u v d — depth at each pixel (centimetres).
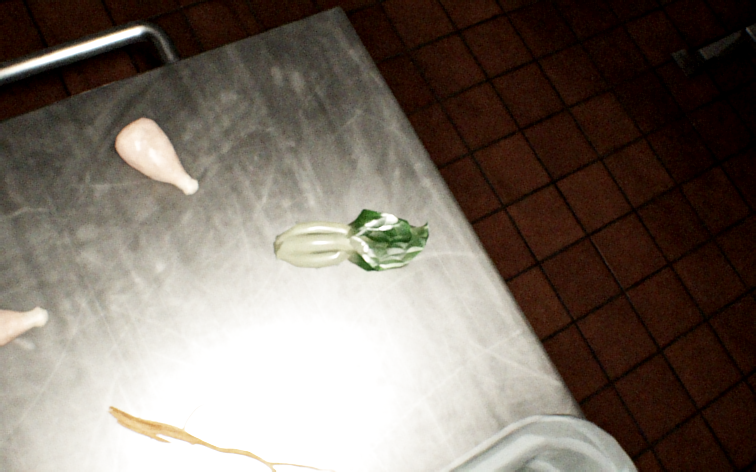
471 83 163.3
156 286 43.8
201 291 44.3
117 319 42.6
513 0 174.8
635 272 155.1
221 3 156.2
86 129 46.4
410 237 45.9
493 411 45.7
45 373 40.7
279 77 50.9
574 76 170.6
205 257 45.1
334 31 53.3
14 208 43.6
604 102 169.8
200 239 45.5
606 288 152.1
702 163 169.7
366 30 162.1
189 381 42.3
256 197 47.3
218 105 49.1
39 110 46.2
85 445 39.9
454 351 46.5
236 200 46.9
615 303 151.3
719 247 162.2
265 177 48.0
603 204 159.5
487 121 160.6
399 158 50.7
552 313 147.2
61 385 40.7
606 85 171.8
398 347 45.8
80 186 45.0
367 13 163.8
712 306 156.3
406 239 45.8
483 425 45.2
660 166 166.7
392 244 45.8
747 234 165.3
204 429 41.5
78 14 147.7
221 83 49.7
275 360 43.8
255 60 51.0
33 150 45.2
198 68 49.8
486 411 45.6
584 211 157.7
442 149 155.4
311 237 44.9
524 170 158.1
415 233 46.0
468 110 160.5
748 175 171.5
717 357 152.1
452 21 168.4
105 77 144.1
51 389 40.5
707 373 150.2
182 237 45.3
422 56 163.0
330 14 53.8
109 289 43.2
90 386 41.0
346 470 42.5
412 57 162.3
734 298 158.3
